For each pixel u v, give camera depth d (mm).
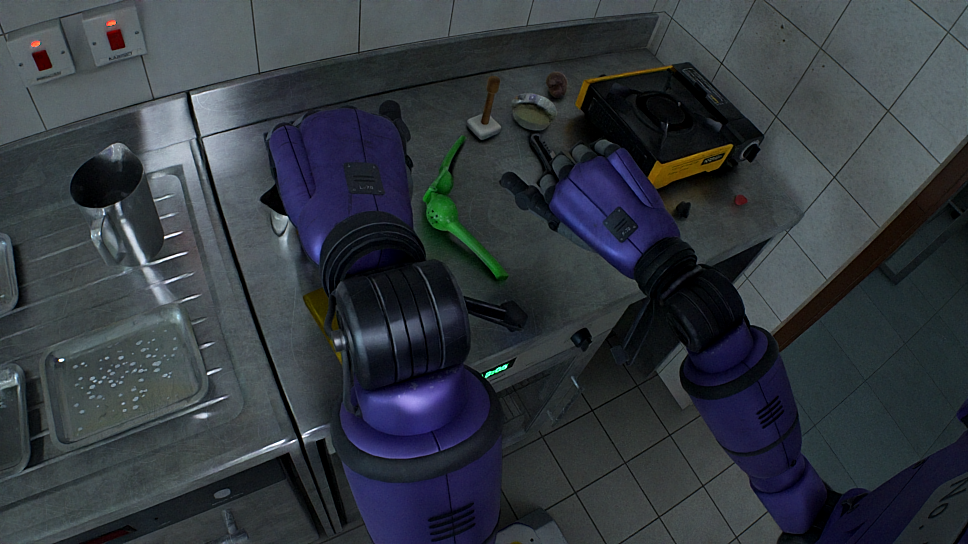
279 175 511
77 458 660
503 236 1009
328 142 523
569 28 1288
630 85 1212
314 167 510
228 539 845
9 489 611
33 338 735
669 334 1762
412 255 465
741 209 1179
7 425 653
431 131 1128
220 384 768
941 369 2250
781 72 1191
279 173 511
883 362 2201
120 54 779
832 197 1180
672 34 1434
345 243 443
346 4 974
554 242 1023
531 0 1186
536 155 1144
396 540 439
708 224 1130
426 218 999
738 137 1173
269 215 833
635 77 1232
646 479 1736
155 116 920
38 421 672
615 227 775
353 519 1432
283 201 505
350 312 378
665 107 1173
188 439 711
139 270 839
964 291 2604
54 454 654
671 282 744
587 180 782
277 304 850
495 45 1220
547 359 1116
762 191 1231
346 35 1029
